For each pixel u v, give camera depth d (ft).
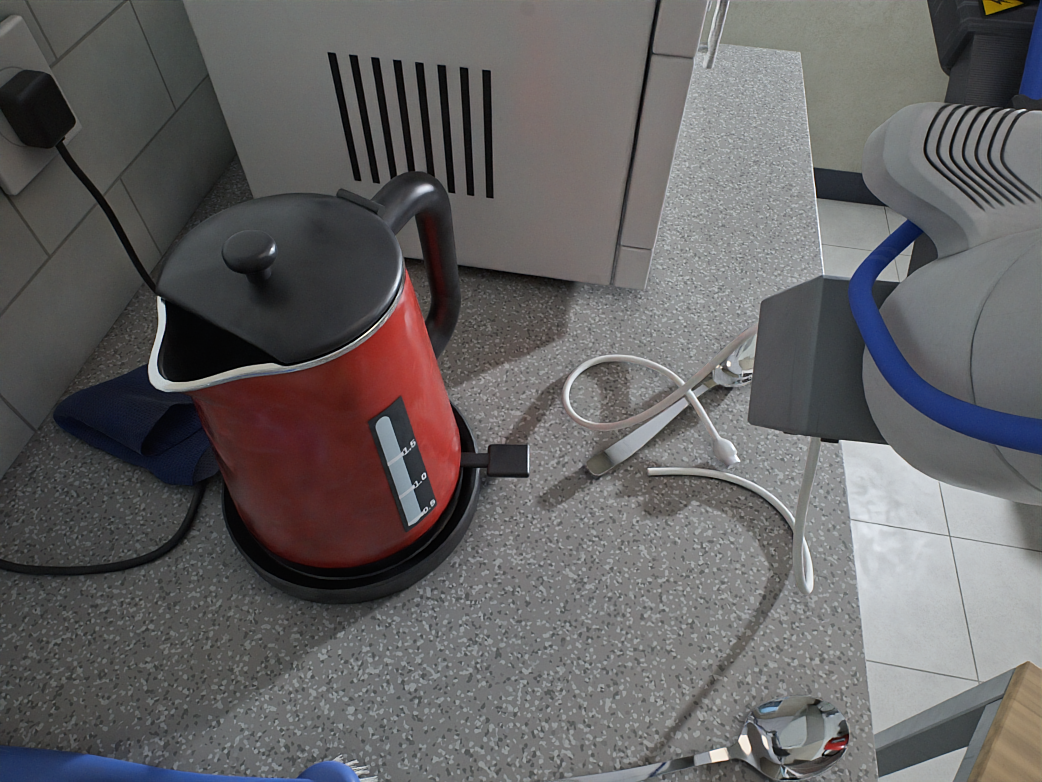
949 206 0.646
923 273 0.674
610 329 2.002
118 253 1.958
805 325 0.783
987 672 4.332
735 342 1.366
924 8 5.605
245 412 1.084
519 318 2.022
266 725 1.366
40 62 1.567
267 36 1.612
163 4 1.981
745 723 1.365
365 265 1.103
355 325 1.043
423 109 1.687
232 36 1.628
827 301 0.757
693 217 2.304
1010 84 0.718
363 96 1.689
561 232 1.911
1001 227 0.639
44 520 1.620
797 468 1.734
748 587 1.548
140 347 1.935
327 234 1.137
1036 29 0.690
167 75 2.044
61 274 1.766
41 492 1.663
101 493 1.664
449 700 1.399
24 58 1.525
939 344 0.582
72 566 1.536
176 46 2.064
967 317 0.555
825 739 1.330
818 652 1.466
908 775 3.984
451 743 1.352
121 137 1.899
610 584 1.548
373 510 1.331
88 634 1.466
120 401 1.682
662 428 1.777
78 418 1.689
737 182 2.420
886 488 5.102
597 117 1.621
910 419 0.635
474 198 1.874
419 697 1.401
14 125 1.499
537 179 1.788
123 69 1.867
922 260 0.783
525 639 1.473
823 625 1.500
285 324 1.026
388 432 1.217
